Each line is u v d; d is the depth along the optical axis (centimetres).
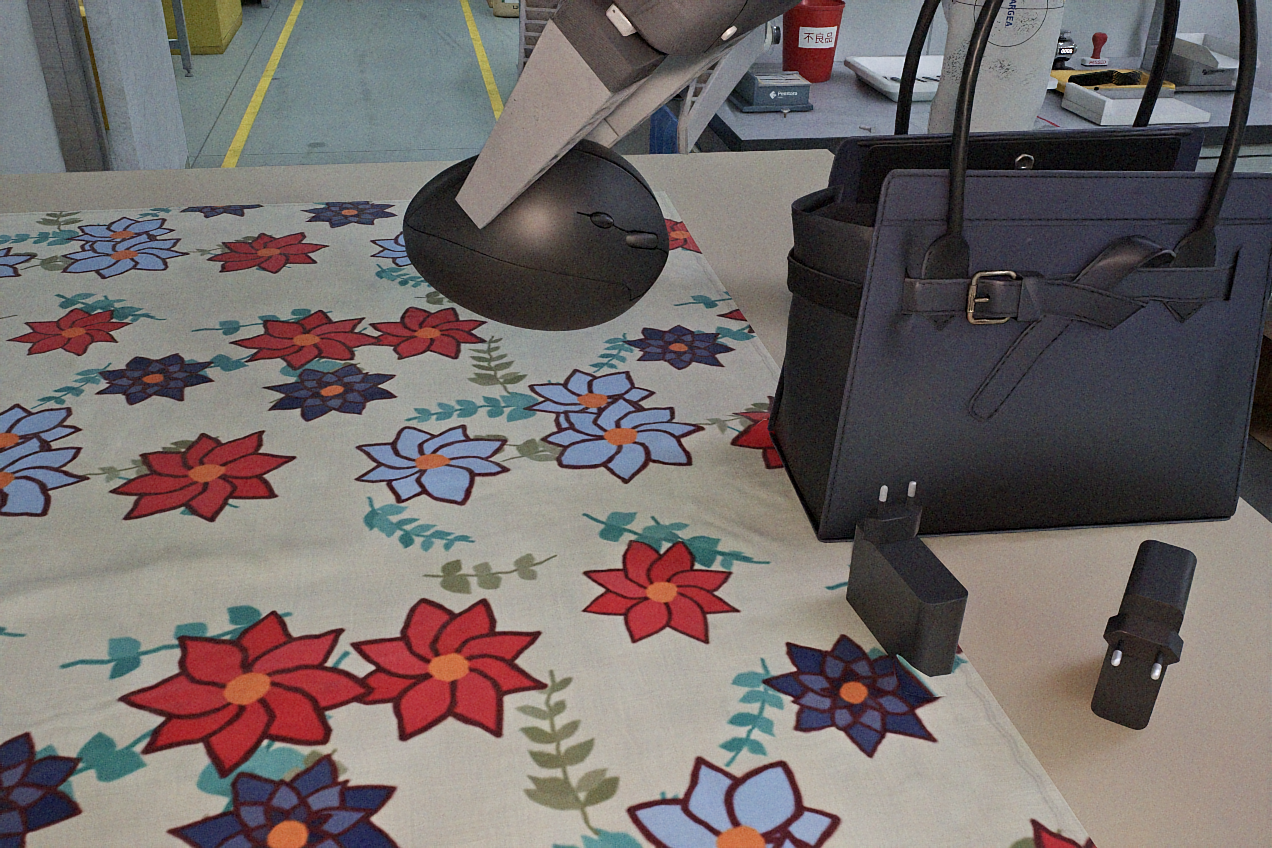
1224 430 75.0
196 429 85.7
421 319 104.3
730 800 55.4
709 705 61.1
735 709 60.9
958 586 61.6
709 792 55.8
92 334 99.8
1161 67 73.4
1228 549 75.2
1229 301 71.5
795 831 53.8
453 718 59.8
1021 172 66.3
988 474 73.3
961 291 68.3
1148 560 59.5
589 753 57.8
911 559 63.6
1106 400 72.3
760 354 99.5
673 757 57.7
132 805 54.2
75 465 80.8
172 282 110.5
